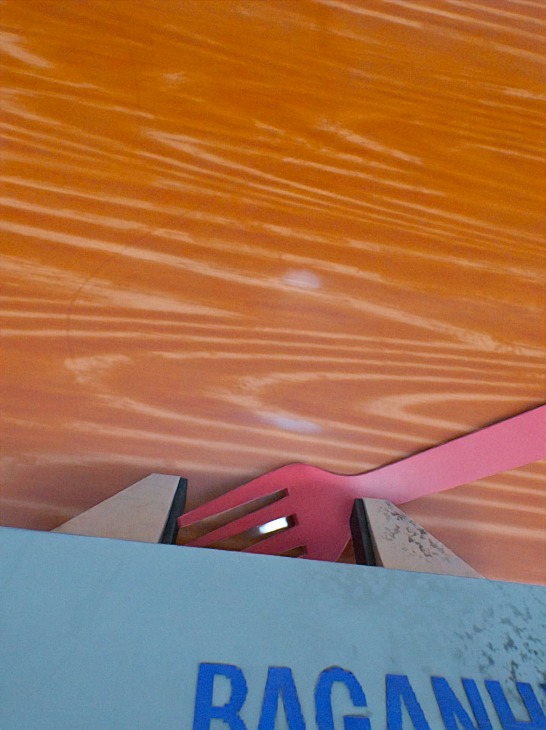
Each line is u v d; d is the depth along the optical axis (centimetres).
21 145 16.5
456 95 19.7
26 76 17.3
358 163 18.1
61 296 15.2
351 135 18.4
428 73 19.8
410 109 19.2
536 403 16.3
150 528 10.9
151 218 16.4
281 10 19.7
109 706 5.5
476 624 7.1
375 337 16.2
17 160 16.3
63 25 18.1
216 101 18.1
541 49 21.0
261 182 17.3
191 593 6.9
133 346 15.0
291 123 18.2
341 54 19.5
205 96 18.1
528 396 16.3
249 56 18.9
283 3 19.9
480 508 15.0
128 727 5.4
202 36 18.8
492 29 21.0
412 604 7.3
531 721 6.0
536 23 21.5
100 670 5.8
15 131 16.6
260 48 19.0
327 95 18.8
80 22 18.3
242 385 15.1
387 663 6.4
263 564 7.5
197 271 16.0
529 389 16.4
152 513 11.4
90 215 16.1
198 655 6.2
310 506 13.7
